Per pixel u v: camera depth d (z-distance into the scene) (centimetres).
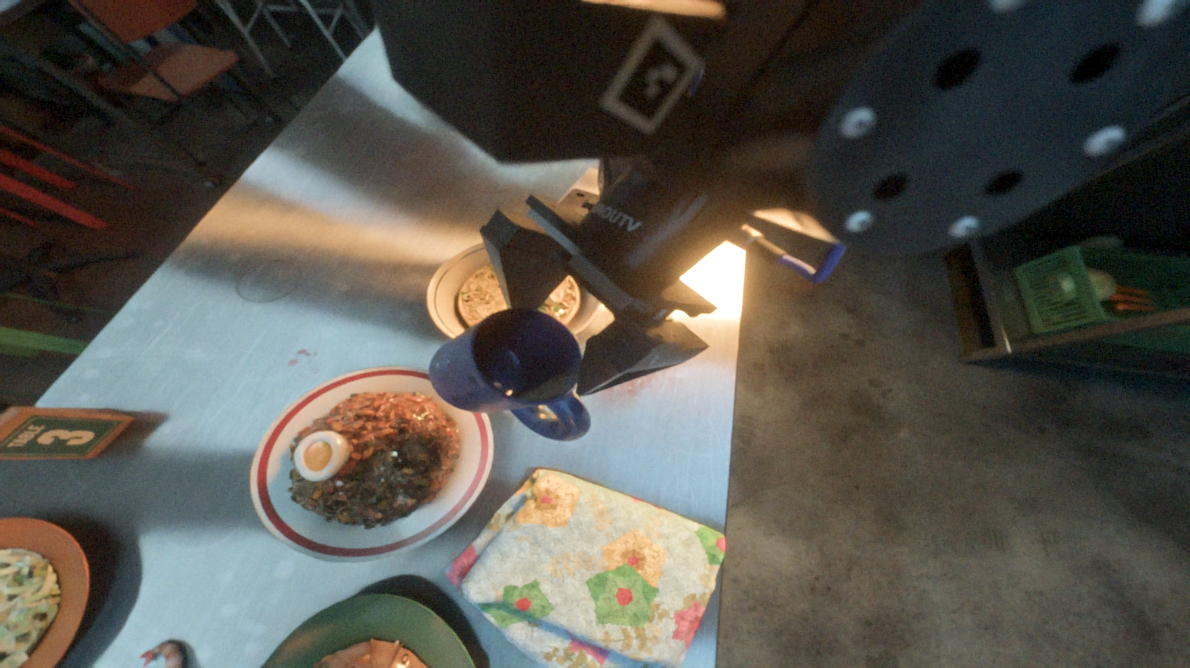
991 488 113.1
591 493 32.0
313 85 208.8
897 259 150.8
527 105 6.2
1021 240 133.9
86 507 34.9
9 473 36.4
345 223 49.9
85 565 30.9
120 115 136.4
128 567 32.7
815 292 144.5
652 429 37.3
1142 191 112.9
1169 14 5.4
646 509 32.4
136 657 30.0
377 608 29.6
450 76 6.9
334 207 51.2
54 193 174.3
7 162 155.8
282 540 31.6
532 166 54.2
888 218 7.6
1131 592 101.3
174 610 31.3
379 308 44.0
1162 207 117.5
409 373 38.3
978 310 140.0
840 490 113.5
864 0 6.2
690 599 28.9
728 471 35.5
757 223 160.1
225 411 38.8
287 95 205.0
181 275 46.5
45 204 148.5
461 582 30.6
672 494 34.7
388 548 31.4
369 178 53.6
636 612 28.2
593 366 16.8
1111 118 6.4
